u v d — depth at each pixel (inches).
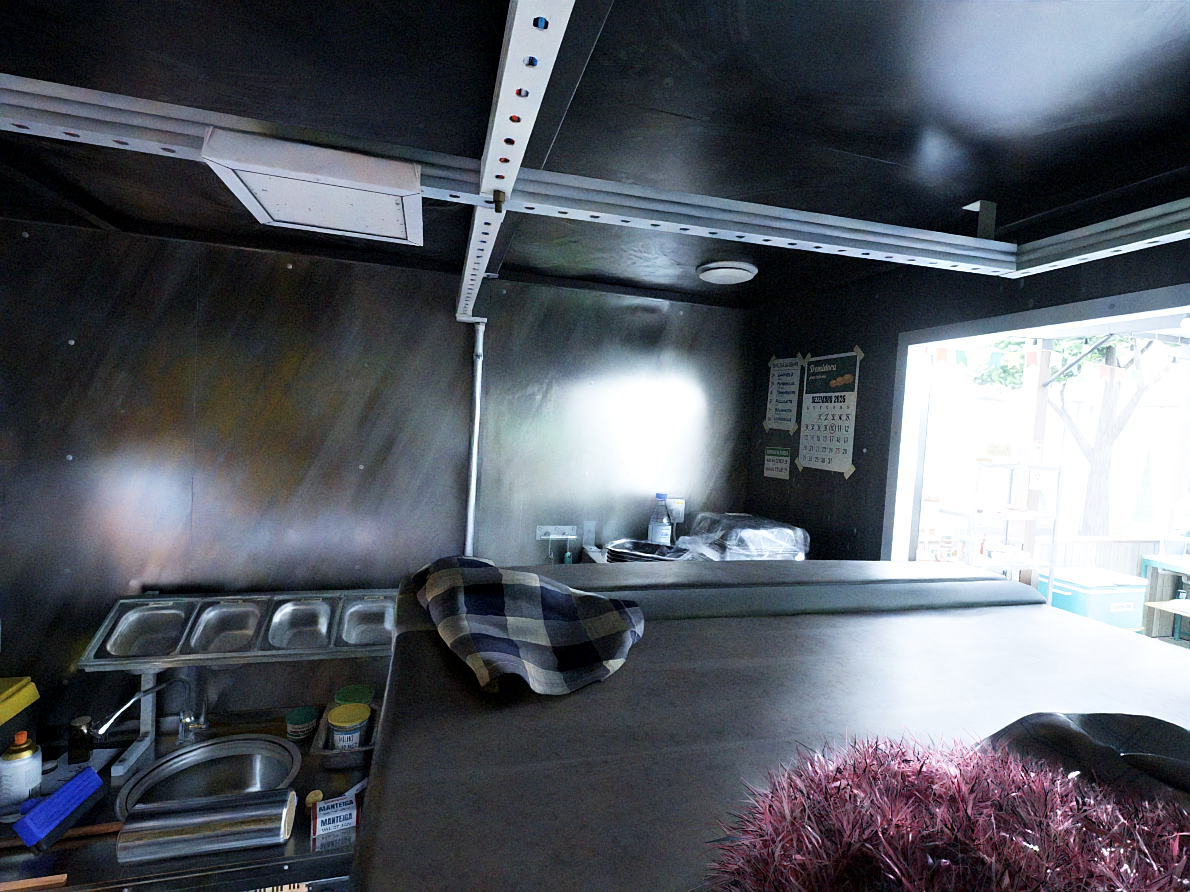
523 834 7.32
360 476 65.45
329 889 46.93
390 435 66.09
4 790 47.28
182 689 61.74
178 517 60.70
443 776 8.39
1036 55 25.21
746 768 9.03
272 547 63.36
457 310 63.50
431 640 13.37
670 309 74.71
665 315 74.57
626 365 73.49
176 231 58.18
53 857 44.26
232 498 62.00
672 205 32.29
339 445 64.65
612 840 7.31
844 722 10.67
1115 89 27.25
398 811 7.61
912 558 56.82
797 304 70.05
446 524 68.41
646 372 74.30
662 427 75.36
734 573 19.10
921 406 56.12
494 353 68.81
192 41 27.72
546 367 70.65
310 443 63.81
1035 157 34.08
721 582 17.91
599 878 6.69
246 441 62.06
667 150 35.89
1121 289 36.65
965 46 24.91
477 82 29.75
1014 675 13.32
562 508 72.25
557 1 15.44
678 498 75.05
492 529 69.97
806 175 38.22
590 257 60.28
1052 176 36.34
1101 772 8.15
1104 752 8.19
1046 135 31.62
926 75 27.04
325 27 26.13
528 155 35.15
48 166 44.29
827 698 11.60
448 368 67.44
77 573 58.52
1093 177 36.15
